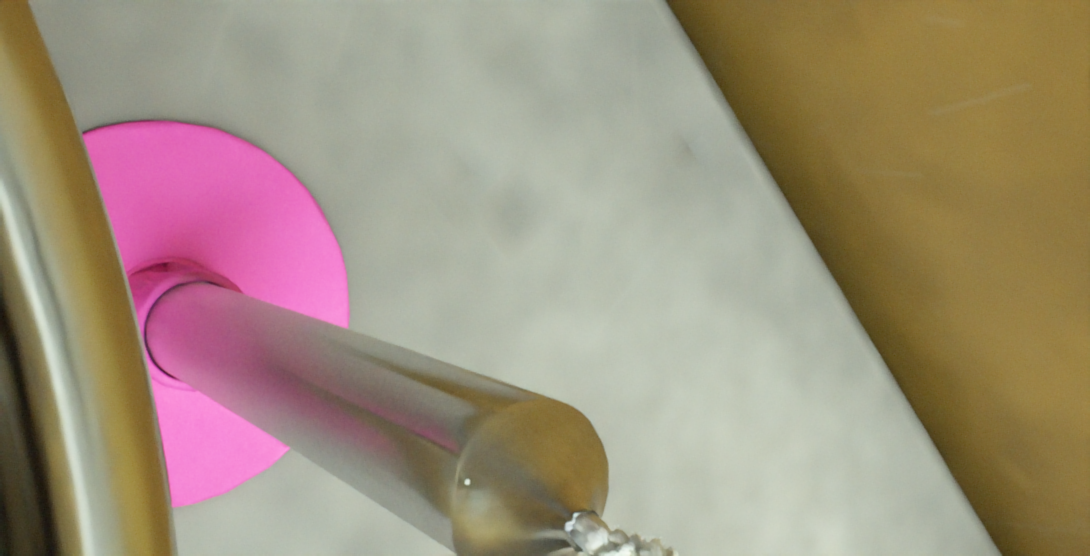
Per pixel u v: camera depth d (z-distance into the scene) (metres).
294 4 0.177
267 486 0.181
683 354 0.222
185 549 0.176
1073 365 0.219
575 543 0.075
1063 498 0.255
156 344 0.148
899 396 0.254
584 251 0.208
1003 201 0.200
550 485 0.077
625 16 0.208
